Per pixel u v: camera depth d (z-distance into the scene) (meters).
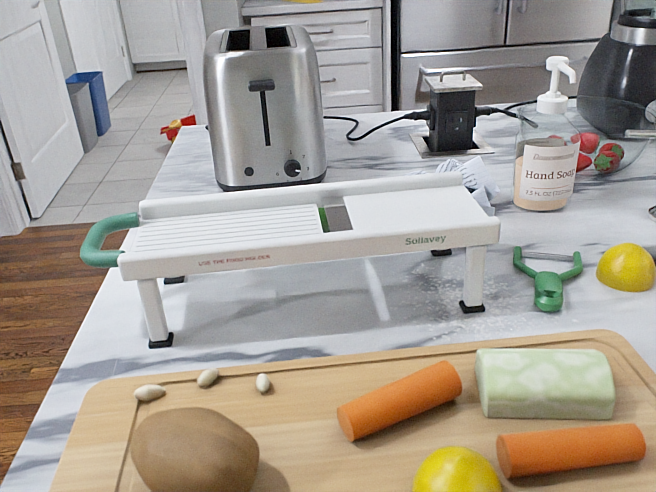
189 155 1.017
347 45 2.726
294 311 0.602
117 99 4.964
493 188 0.772
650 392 0.454
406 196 0.624
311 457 0.414
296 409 0.455
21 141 2.866
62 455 0.428
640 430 0.391
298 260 0.535
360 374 0.486
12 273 2.539
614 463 0.389
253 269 0.678
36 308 2.295
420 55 2.603
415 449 0.416
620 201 0.778
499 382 0.431
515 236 0.712
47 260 2.622
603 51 0.985
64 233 2.844
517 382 0.430
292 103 0.801
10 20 2.880
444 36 2.570
